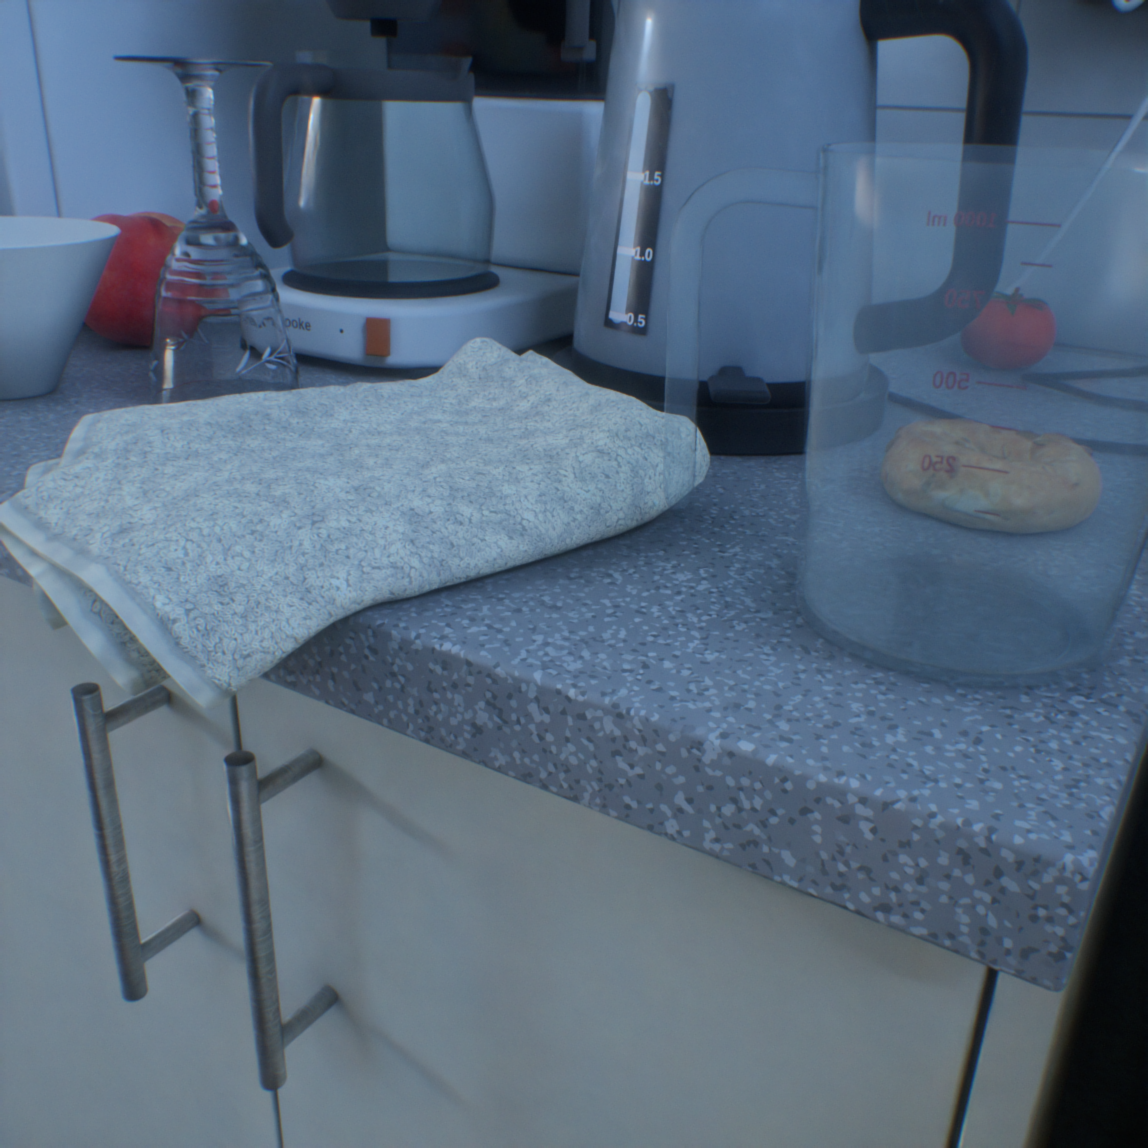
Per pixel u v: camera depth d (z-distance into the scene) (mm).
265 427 438
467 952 458
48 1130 767
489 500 392
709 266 519
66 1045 704
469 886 444
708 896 378
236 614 350
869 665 346
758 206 510
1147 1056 946
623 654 348
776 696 327
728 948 381
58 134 717
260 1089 589
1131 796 403
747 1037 390
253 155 604
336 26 887
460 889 447
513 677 338
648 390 547
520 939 438
